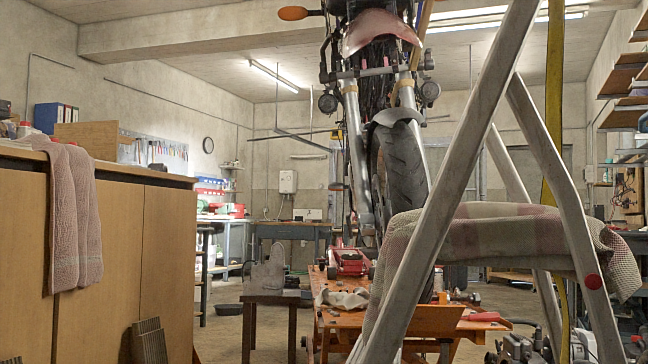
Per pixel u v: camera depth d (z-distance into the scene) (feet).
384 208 5.728
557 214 2.501
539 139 2.460
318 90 27.678
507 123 26.046
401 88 6.557
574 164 24.877
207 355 11.165
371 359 2.407
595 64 21.604
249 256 26.459
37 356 5.272
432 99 6.442
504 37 2.443
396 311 2.408
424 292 4.952
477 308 6.449
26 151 5.138
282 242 29.833
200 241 25.869
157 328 6.788
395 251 2.561
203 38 16.950
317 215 29.140
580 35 18.869
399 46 6.847
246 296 10.334
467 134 2.429
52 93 17.780
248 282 10.479
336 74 6.459
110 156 11.008
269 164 30.442
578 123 24.935
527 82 25.301
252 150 30.865
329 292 6.434
